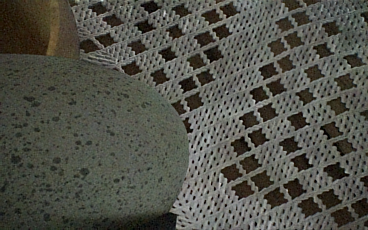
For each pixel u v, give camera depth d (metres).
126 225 0.073
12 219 0.065
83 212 0.068
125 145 0.071
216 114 0.223
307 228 0.206
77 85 0.073
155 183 0.074
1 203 0.064
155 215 0.078
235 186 0.215
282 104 0.223
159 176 0.075
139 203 0.073
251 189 0.212
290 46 0.234
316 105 0.223
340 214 0.210
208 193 0.215
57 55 0.163
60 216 0.067
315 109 0.222
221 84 0.227
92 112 0.070
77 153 0.067
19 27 0.223
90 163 0.068
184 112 0.226
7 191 0.064
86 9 0.242
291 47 0.234
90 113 0.070
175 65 0.234
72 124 0.068
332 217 0.207
